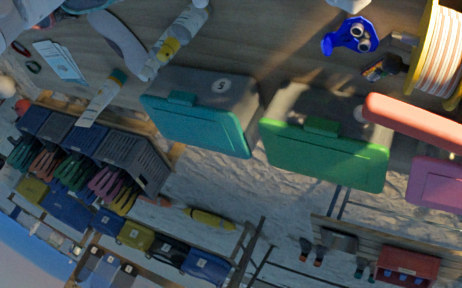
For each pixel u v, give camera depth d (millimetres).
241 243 3315
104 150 2357
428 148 539
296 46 545
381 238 1629
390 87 521
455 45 300
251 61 617
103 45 774
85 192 2562
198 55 665
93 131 2486
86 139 2461
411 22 416
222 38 602
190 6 536
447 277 1674
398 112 294
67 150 2536
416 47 354
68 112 2640
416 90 500
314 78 582
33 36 883
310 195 2635
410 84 332
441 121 285
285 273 4800
